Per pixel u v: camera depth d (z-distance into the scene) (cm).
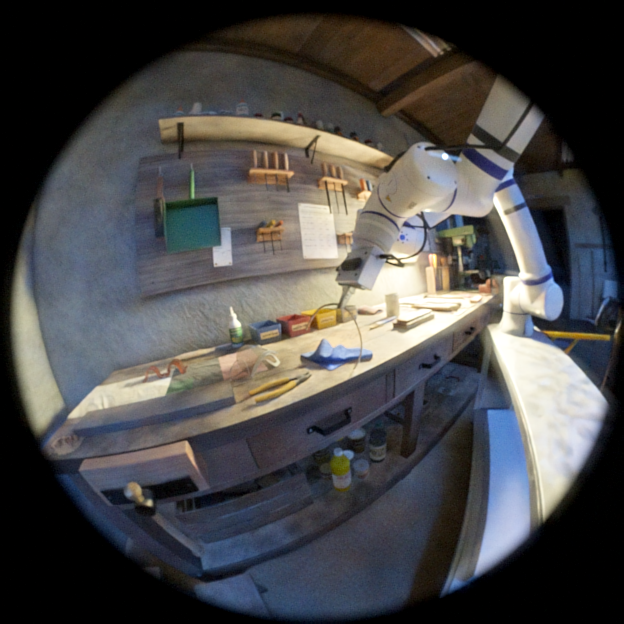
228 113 58.0
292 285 101.2
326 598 28.4
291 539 48.2
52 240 36.4
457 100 97.8
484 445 74.5
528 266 53.1
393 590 27.3
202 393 38.7
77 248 45.8
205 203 70.9
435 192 24.1
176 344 75.6
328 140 88.1
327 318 90.9
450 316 79.5
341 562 45.3
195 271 74.8
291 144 88.5
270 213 88.1
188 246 69.0
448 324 69.1
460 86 78.1
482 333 130.3
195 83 53.5
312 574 40.4
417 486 77.7
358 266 39.3
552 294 47.0
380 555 45.5
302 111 89.7
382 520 63.5
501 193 49.3
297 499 60.0
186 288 76.0
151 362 69.9
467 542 31.6
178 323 75.5
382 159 110.6
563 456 14.0
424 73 70.3
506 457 53.9
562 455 14.4
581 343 126.8
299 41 57.8
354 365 50.0
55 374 41.5
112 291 58.4
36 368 30.8
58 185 31.0
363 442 91.7
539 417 26.2
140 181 55.0
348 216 111.0
